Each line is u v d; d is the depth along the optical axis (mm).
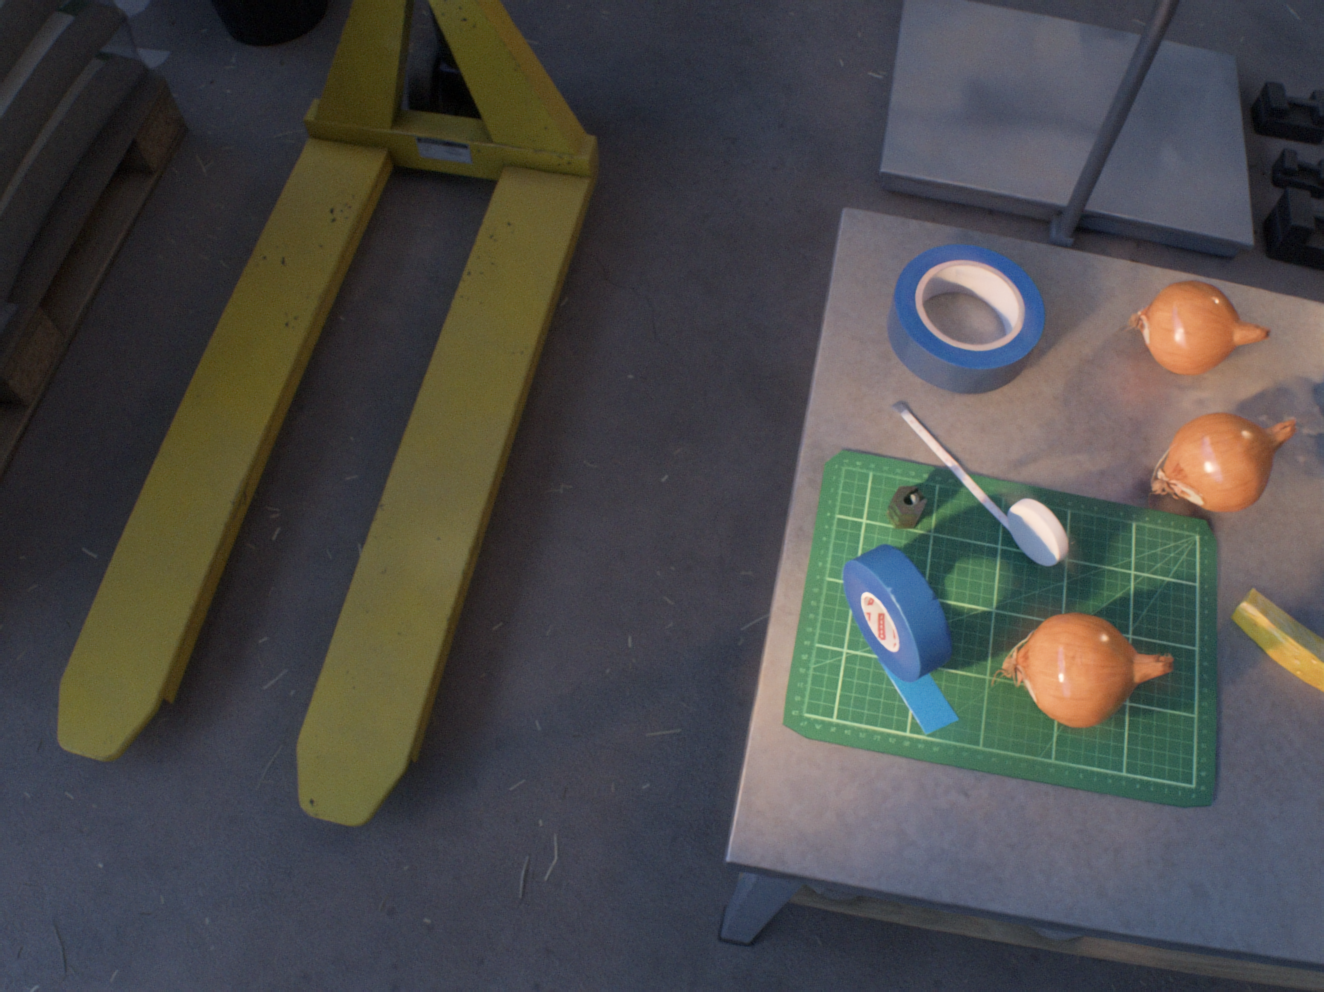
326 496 1739
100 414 1801
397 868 1492
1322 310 896
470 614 1656
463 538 1618
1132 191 1948
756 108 2117
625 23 2221
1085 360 867
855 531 795
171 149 2042
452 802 1534
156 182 2017
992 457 827
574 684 1612
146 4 2257
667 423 1805
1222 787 719
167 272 1932
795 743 731
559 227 1872
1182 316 807
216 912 1458
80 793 1524
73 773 1536
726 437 1794
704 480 1760
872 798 715
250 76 2152
